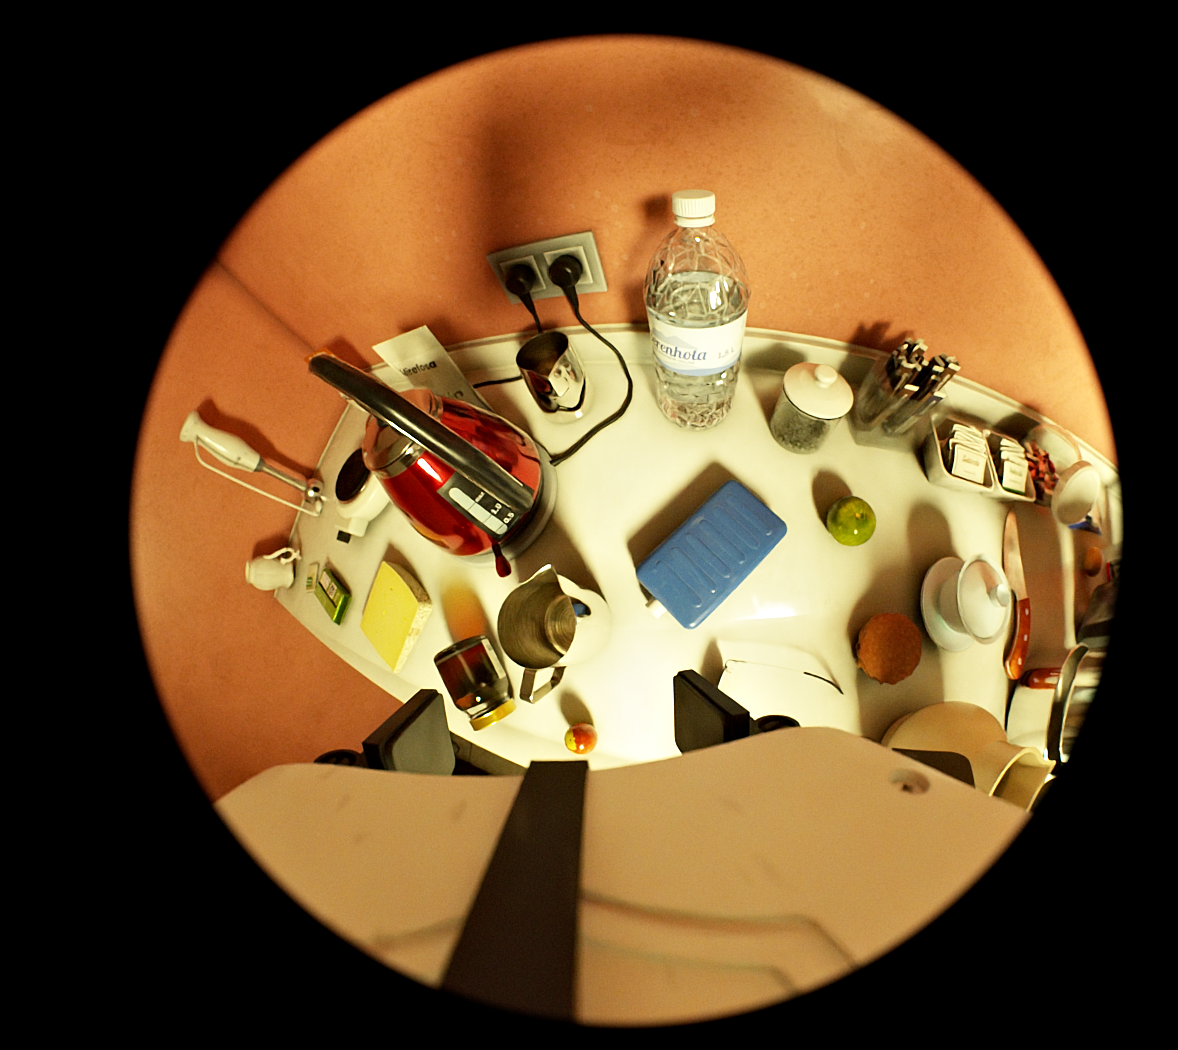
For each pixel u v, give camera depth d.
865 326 0.292
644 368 0.448
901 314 0.251
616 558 0.362
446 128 0.129
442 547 0.329
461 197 0.220
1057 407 0.191
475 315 0.415
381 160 0.142
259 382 0.375
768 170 0.163
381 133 0.107
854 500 0.286
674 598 0.302
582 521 0.385
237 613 0.384
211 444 0.266
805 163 0.142
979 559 0.213
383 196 0.193
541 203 0.236
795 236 0.222
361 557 0.449
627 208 0.237
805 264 0.249
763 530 0.305
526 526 0.373
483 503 0.297
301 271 0.268
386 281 0.334
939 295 0.199
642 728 0.297
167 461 0.194
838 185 0.149
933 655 0.250
